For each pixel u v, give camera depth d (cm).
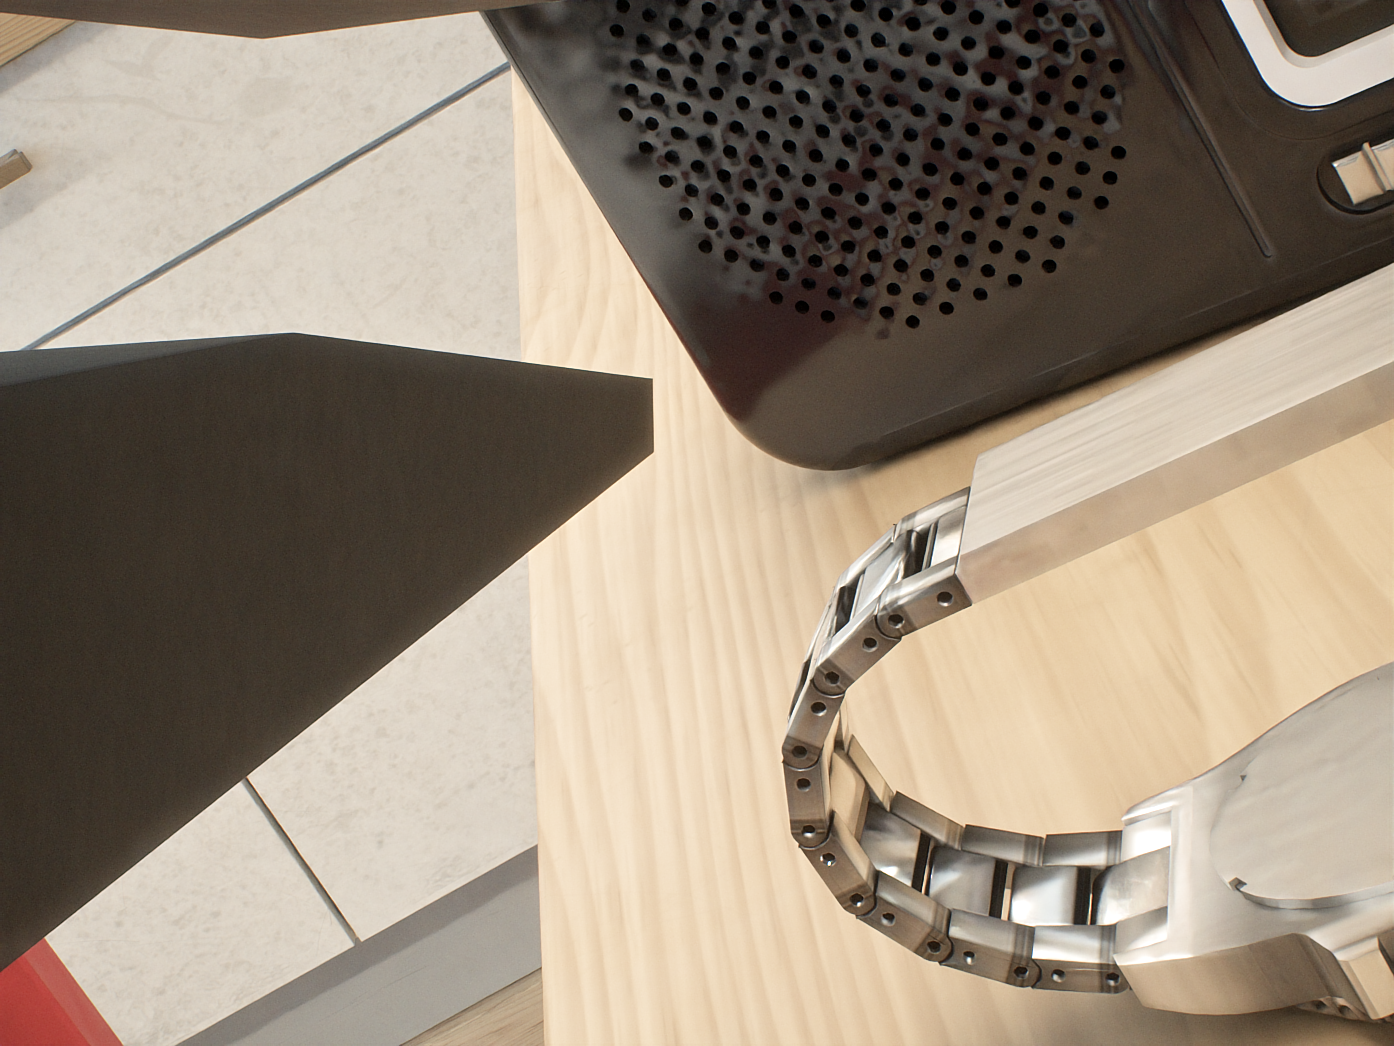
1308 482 32.4
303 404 5.1
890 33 36.3
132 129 197.7
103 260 200.3
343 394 5.3
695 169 38.1
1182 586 31.9
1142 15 35.3
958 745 31.5
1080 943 24.6
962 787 30.7
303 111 197.9
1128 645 31.4
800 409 39.2
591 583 41.7
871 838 25.2
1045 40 35.7
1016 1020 26.4
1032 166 36.6
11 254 199.8
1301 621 29.8
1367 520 31.0
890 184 37.3
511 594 208.8
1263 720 28.6
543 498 6.0
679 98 37.6
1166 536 33.2
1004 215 37.0
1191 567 32.2
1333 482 32.1
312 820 213.2
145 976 216.3
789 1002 28.8
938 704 32.6
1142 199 36.4
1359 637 29.0
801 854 31.3
